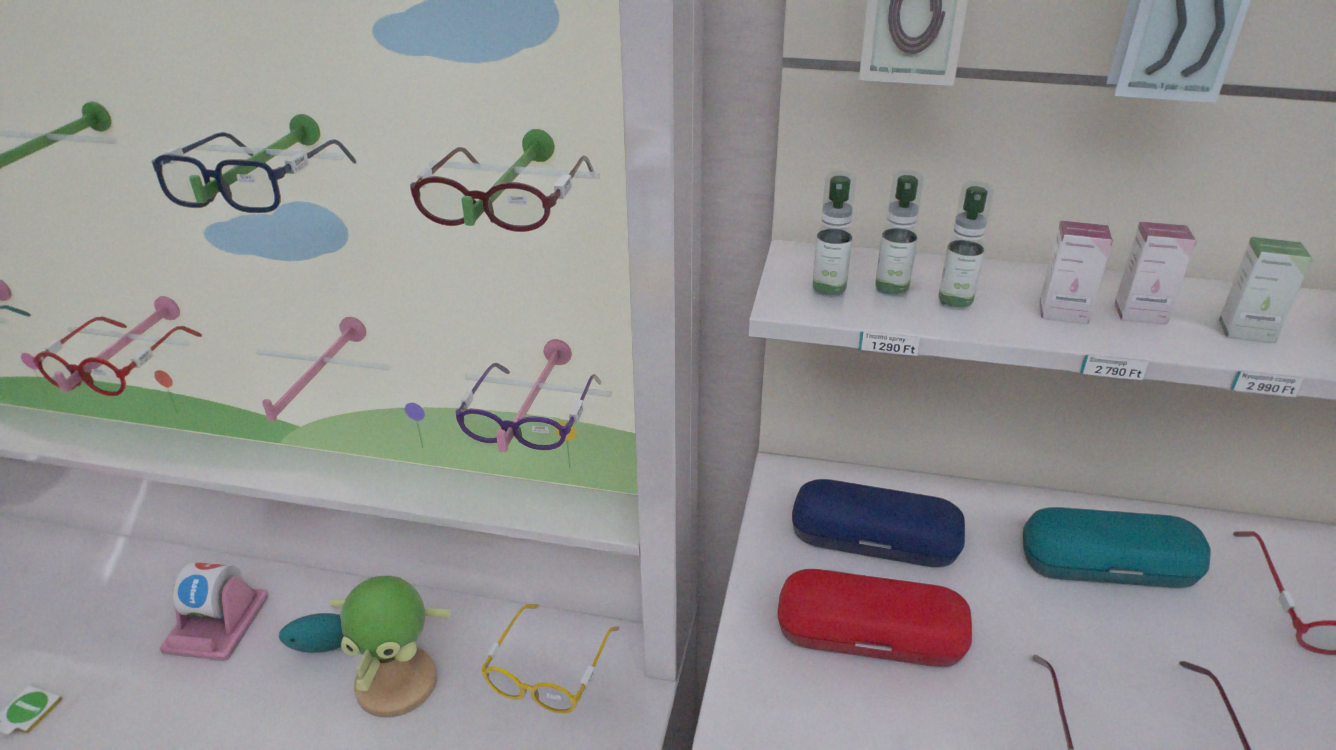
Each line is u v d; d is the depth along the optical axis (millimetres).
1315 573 839
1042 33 697
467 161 830
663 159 705
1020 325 714
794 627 756
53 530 1293
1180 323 716
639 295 781
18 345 1102
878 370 902
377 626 981
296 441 1093
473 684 1077
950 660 742
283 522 1189
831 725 712
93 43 841
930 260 807
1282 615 798
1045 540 821
